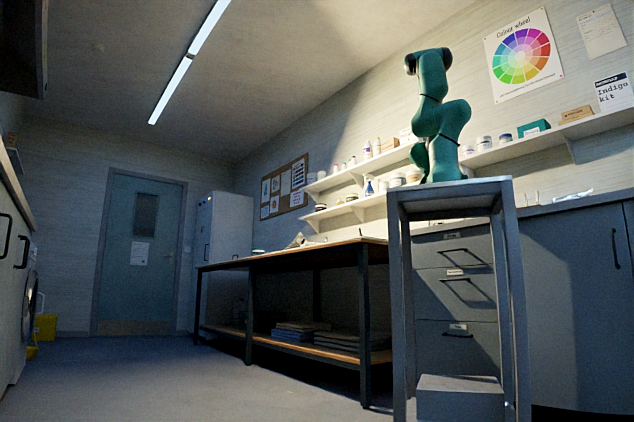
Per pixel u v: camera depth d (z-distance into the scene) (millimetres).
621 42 1483
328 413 1562
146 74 3110
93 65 2927
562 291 1192
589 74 1622
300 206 3650
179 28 2549
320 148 3524
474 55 2214
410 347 1376
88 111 3722
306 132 3786
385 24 2524
